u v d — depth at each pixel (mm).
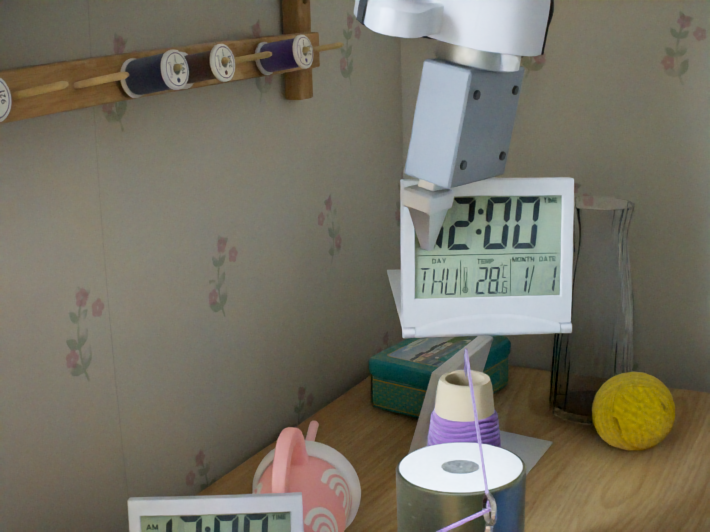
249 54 866
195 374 901
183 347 883
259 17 933
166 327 860
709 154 1044
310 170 1036
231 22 897
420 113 639
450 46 630
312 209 1046
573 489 865
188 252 877
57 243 740
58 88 623
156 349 851
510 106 669
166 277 854
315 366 1081
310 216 1044
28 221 712
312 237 1052
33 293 723
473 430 636
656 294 1104
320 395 1096
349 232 1117
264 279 983
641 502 836
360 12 628
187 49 793
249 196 948
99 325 787
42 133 716
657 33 1041
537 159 1134
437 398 649
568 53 1091
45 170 722
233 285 939
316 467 759
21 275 711
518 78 666
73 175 748
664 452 925
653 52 1048
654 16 1038
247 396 975
